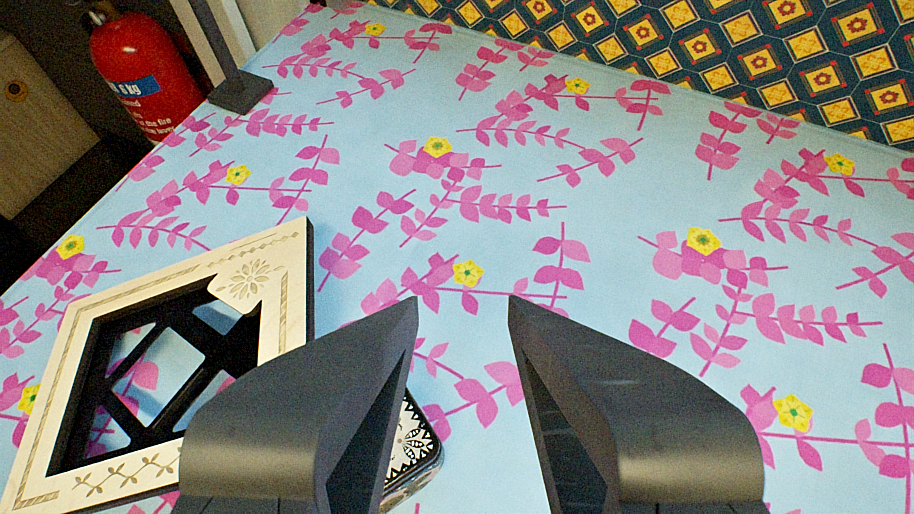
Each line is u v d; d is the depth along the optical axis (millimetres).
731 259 478
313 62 679
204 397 444
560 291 474
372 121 611
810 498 368
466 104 615
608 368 88
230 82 627
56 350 453
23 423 442
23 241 1651
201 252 527
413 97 628
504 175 552
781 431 395
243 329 415
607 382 83
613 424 70
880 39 463
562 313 462
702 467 67
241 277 431
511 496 385
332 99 637
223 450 70
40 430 401
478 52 665
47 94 1660
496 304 472
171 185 580
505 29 661
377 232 524
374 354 98
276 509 69
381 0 723
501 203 532
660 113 585
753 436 68
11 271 1590
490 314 467
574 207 523
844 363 418
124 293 470
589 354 95
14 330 494
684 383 81
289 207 550
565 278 481
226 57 599
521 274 486
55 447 387
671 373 85
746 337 437
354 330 112
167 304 463
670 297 462
